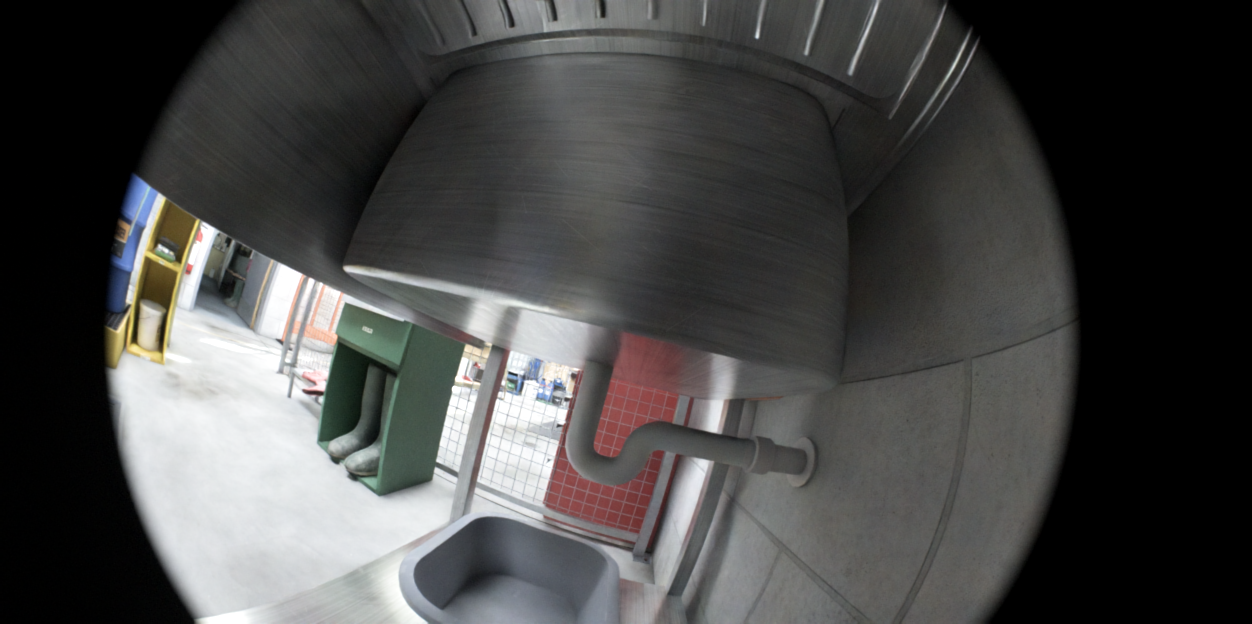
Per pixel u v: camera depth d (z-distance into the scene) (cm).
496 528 45.4
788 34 11.7
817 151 15.2
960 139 6.4
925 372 13.9
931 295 13.9
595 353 27.3
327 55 11.4
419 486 98.1
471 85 21.6
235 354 100.4
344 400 98.8
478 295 16.9
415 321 40.1
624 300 15.2
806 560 21.2
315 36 8.5
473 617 28.5
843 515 19.1
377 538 55.5
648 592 46.4
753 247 14.7
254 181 11.4
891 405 17.6
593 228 16.3
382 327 87.6
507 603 34.5
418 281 17.7
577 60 20.0
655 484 100.9
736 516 44.0
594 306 15.4
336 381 93.7
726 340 14.1
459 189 18.5
